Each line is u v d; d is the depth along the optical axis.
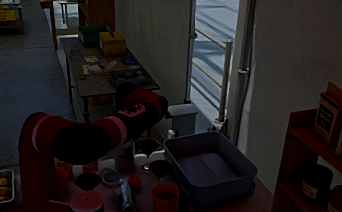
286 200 1.394
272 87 1.859
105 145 0.966
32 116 0.995
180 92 3.032
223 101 3.794
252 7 1.856
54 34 5.708
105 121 1.014
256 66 1.941
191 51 2.640
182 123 2.454
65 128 0.939
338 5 1.373
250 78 2.013
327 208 1.180
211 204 1.558
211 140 1.878
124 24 4.565
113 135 0.999
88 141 0.925
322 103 1.166
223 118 3.890
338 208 1.131
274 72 1.831
